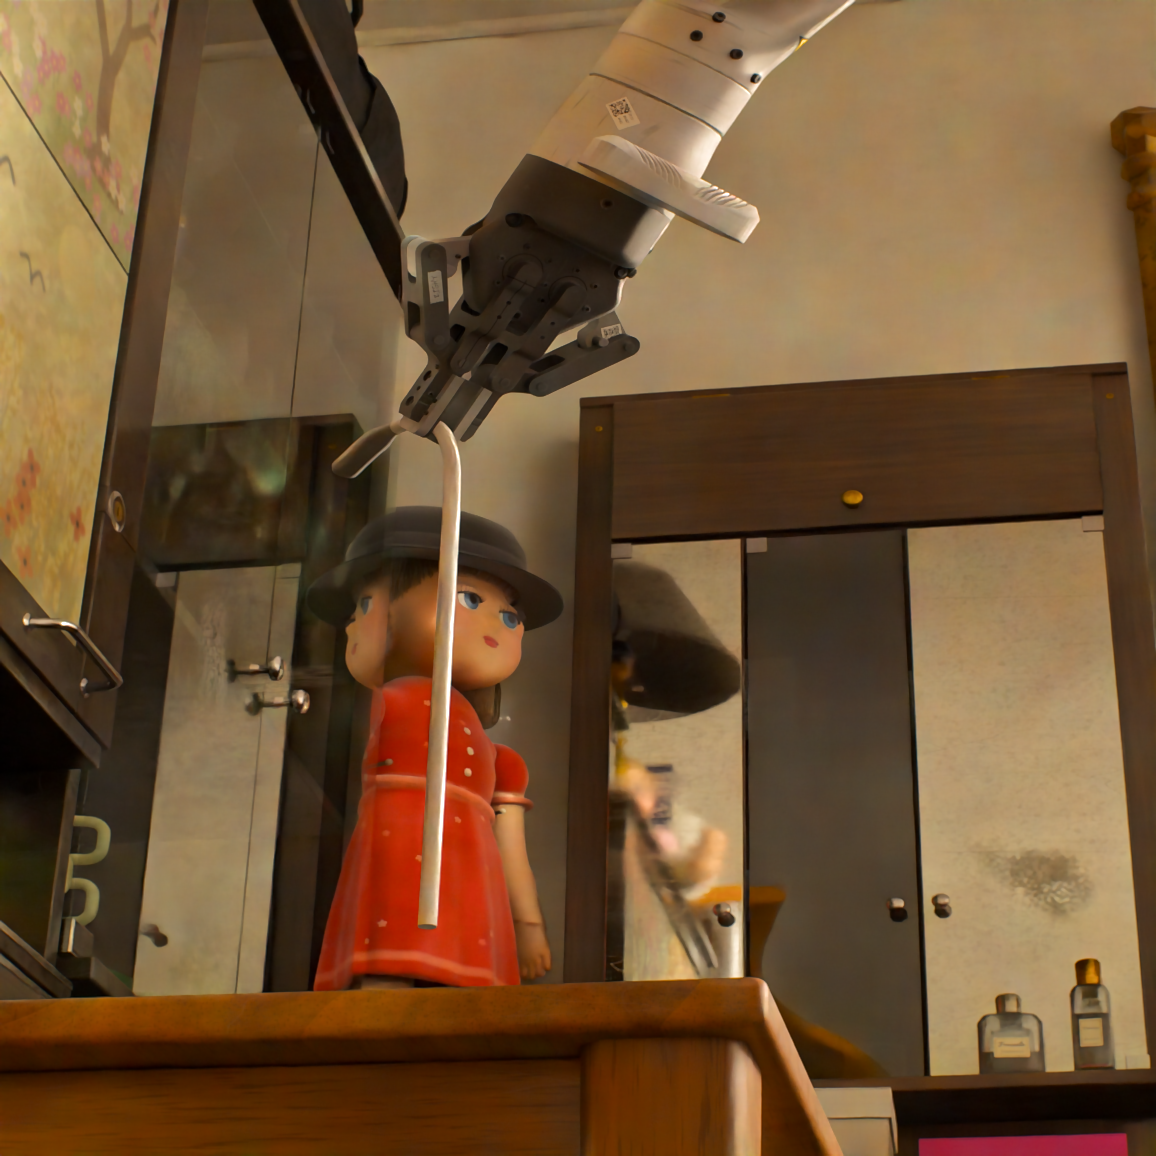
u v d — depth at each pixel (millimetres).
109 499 2040
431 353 1369
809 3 1360
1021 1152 2509
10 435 1881
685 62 1337
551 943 3050
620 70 1345
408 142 3717
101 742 1986
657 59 1338
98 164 2099
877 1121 2563
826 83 3655
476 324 1362
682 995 1005
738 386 3413
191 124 2312
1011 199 3501
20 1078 1065
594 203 1340
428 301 1349
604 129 1339
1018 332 3389
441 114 3735
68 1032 1037
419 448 3441
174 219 2247
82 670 1958
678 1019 1001
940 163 3551
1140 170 3406
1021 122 3566
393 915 2783
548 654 3251
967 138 3566
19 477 1890
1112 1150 2499
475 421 1387
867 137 3594
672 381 3434
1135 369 3332
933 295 3440
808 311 3458
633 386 3439
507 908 2907
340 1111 1036
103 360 2075
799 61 3683
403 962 2751
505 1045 1024
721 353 3445
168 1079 1055
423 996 1021
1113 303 3390
